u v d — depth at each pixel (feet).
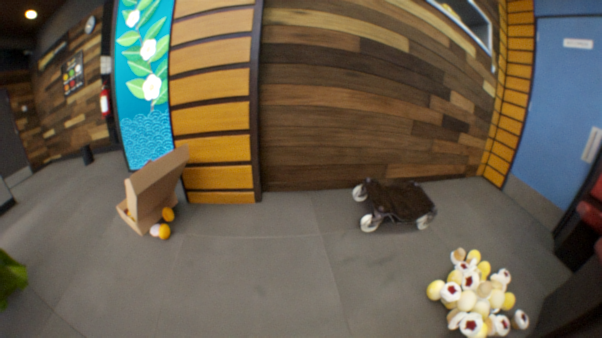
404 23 1.952
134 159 2.826
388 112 2.814
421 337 0.861
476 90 2.688
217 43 1.671
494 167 3.662
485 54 2.113
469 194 3.240
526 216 1.920
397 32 2.058
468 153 3.663
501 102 2.917
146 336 0.661
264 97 2.463
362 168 3.282
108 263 1.132
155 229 1.956
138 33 1.571
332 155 3.052
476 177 4.280
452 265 1.574
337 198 3.147
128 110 2.296
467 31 1.793
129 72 1.920
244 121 2.263
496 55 2.067
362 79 2.492
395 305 1.304
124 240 1.594
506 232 1.734
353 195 3.026
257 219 2.573
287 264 1.907
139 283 1.151
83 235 1.230
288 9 1.796
